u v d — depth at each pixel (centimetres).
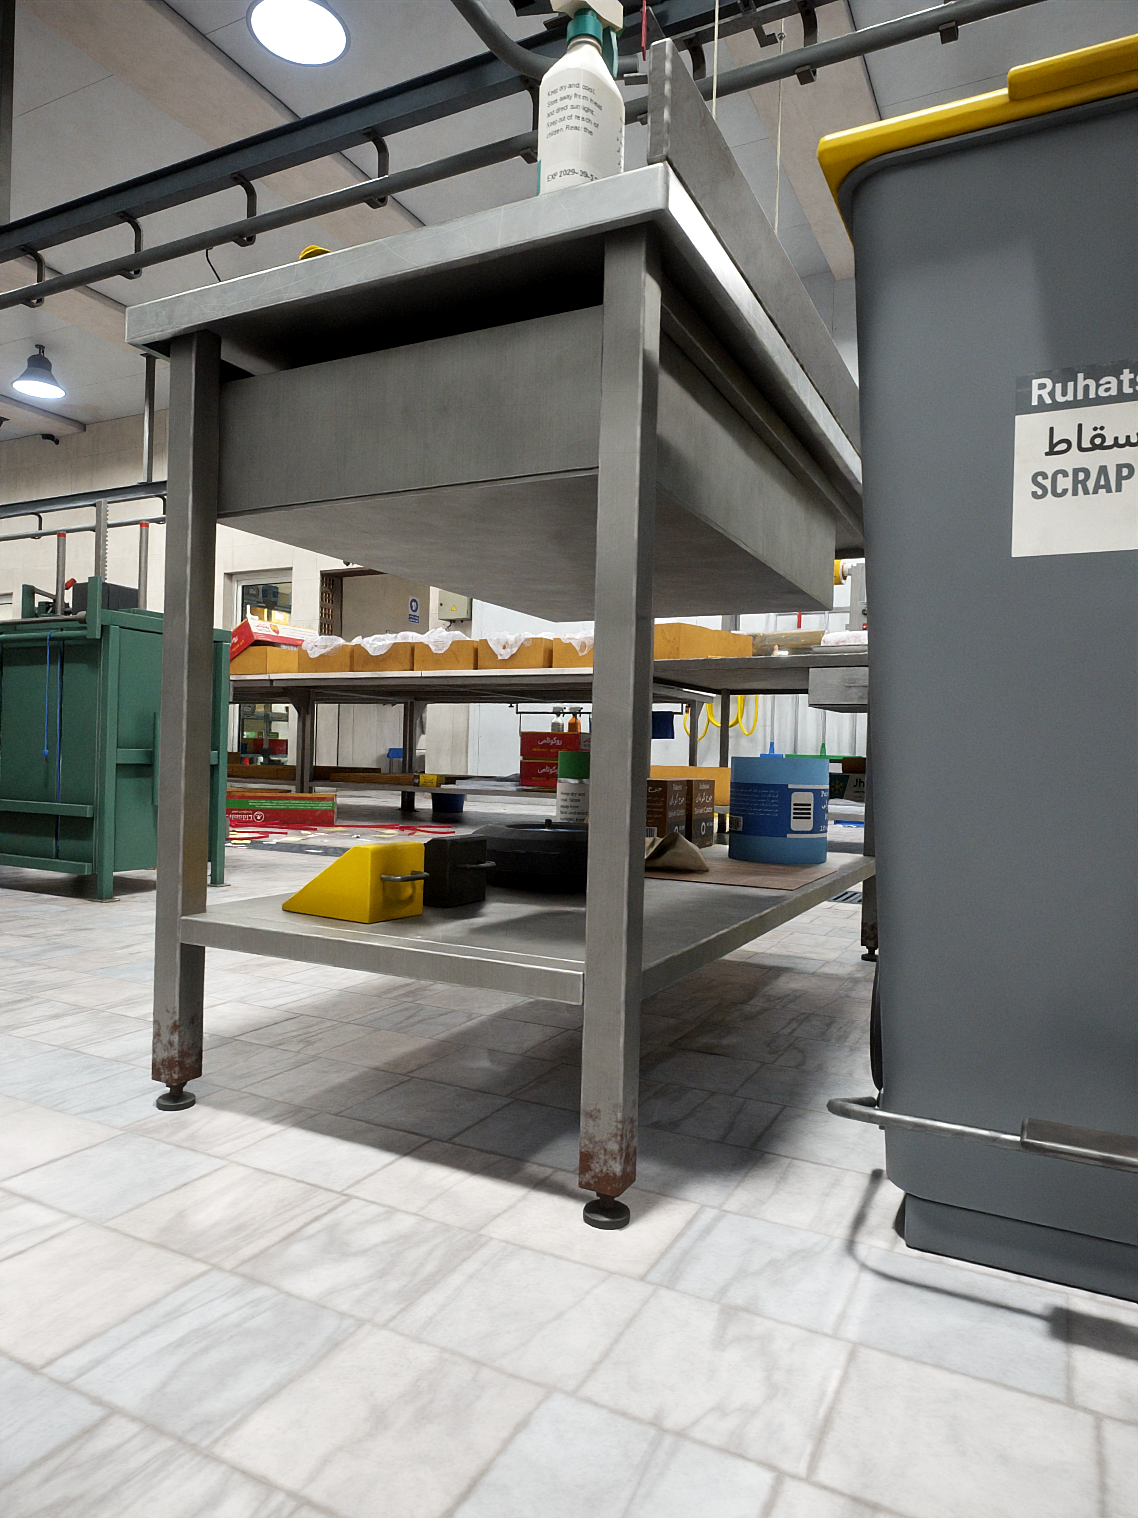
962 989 79.4
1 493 1180.1
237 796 520.8
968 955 79.1
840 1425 60.3
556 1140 103.9
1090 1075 75.4
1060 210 73.8
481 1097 116.4
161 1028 109.6
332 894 109.4
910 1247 82.9
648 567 86.0
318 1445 57.3
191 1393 61.6
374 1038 139.2
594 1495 54.0
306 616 958.8
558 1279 76.3
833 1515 53.1
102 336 850.3
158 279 760.4
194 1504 52.6
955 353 77.6
